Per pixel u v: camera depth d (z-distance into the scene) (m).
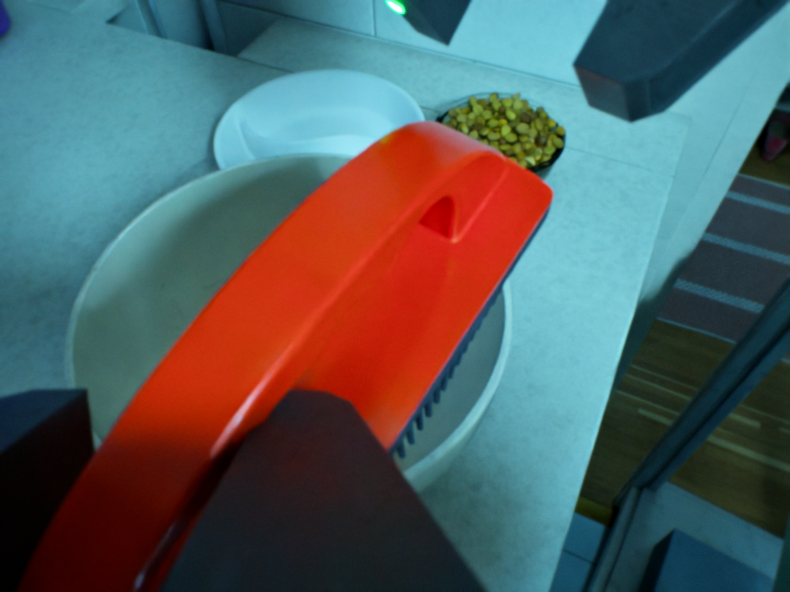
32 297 0.397
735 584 0.871
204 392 0.093
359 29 0.573
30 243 0.426
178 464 0.090
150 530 0.088
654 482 1.030
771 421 1.289
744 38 0.120
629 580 0.971
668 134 0.479
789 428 1.279
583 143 0.475
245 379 0.093
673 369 1.371
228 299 0.099
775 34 0.427
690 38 0.104
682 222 0.580
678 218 0.573
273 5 0.597
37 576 0.090
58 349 0.372
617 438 1.276
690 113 0.493
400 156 0.120
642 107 0.123
